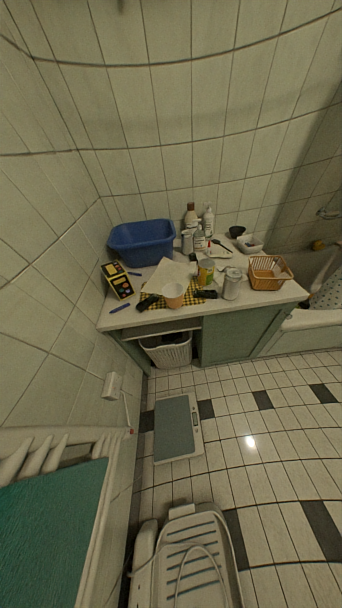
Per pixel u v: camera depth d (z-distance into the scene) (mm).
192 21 583
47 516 272
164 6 566
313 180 925
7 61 489
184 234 791
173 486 828
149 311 600
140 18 570
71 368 436
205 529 742
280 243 1193
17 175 400
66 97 634
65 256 482
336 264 1359
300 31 633
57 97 634
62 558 303
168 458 867
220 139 739
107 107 649
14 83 485
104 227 806
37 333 357
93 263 633
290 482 822
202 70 629
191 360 1223
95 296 606
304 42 647
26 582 256
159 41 590
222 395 1061
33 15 563
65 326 435
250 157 800
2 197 354
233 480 826
